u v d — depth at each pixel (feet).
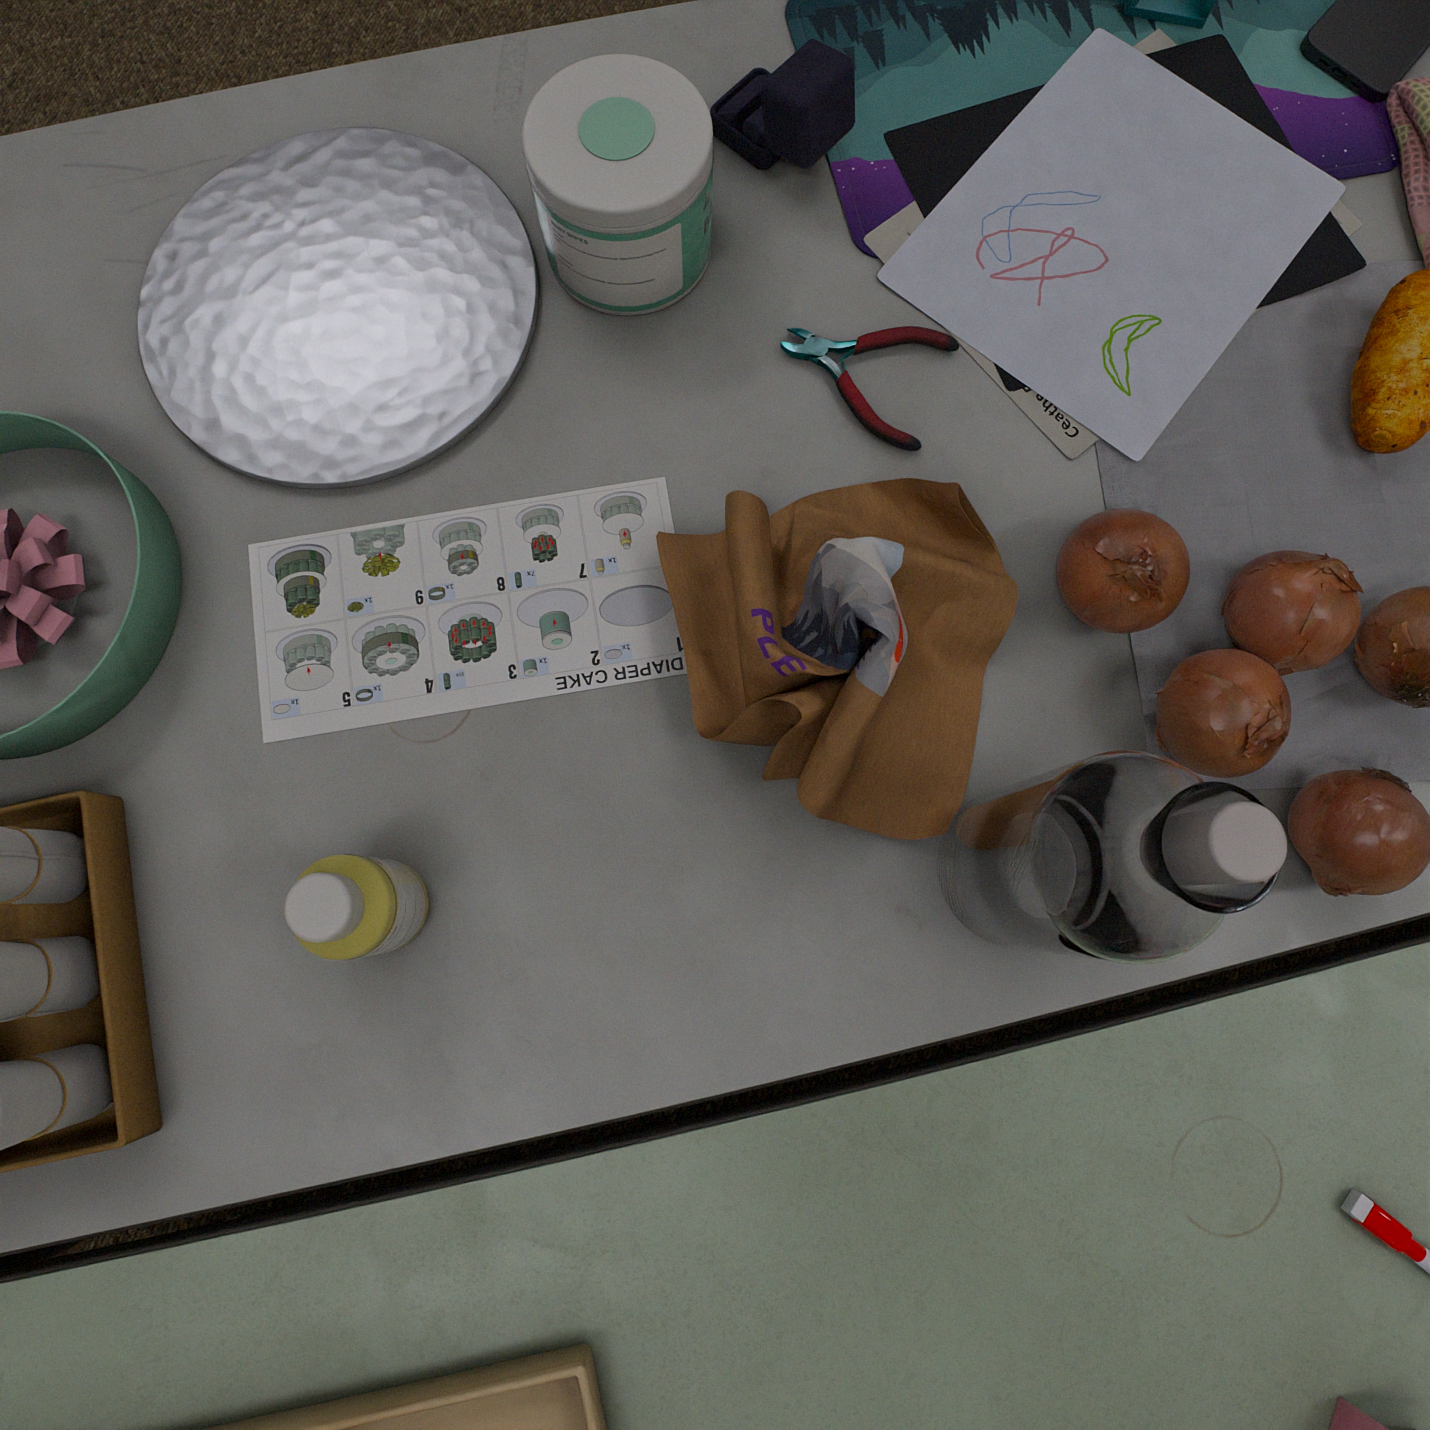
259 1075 1.840
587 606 2.029
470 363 2.101
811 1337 1.762
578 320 2.160
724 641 2.000
